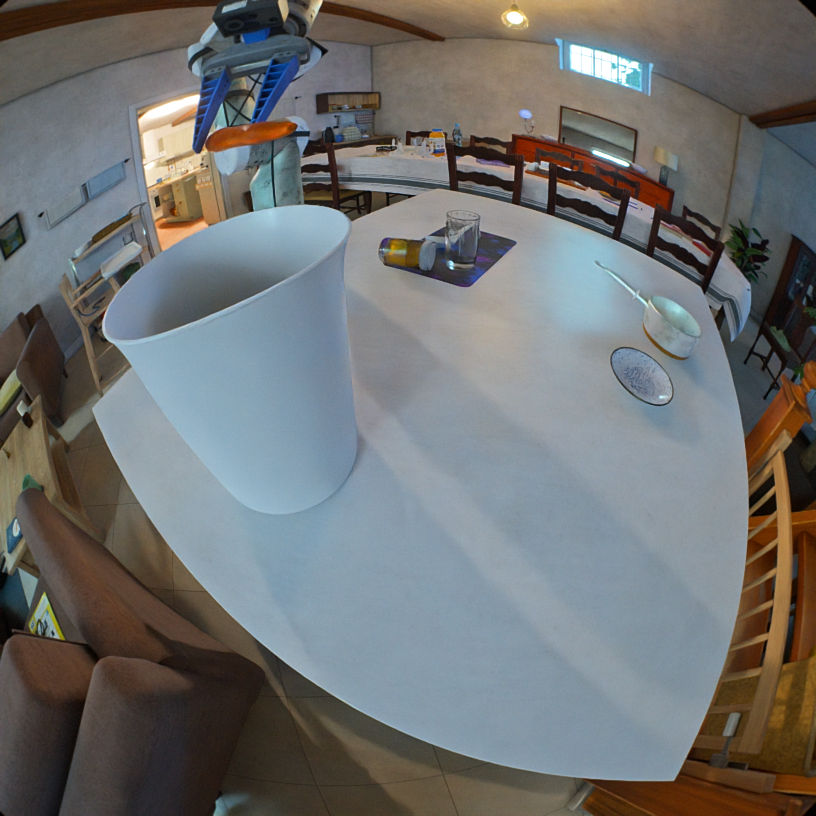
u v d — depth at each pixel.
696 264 1.146
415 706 0.258
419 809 0.402
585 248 0.989
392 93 3.319
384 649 0.308
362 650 0.306
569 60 1.858
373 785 0.486
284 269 0.387
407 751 0.598
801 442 0.565
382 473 0.457
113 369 1.755
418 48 2.474
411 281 0.772
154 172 4.432
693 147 1.679
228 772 0.428
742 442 0.450
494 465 0.461
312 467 0.363
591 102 2.142
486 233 0.992
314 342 0.268
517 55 2.051
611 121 2.193
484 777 0.492
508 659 0.291
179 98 1.498
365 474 0.456
